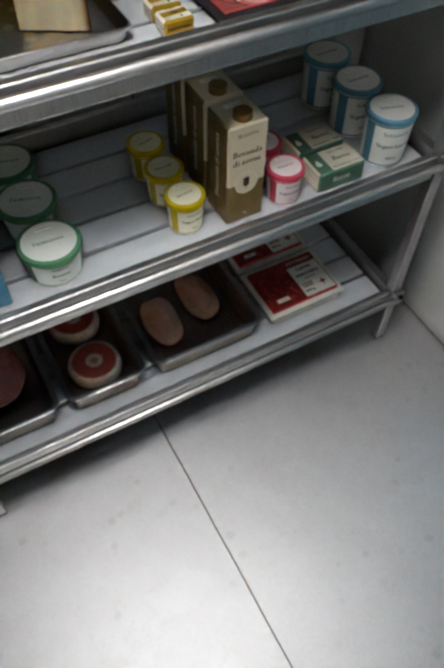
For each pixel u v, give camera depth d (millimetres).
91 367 1360
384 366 1618
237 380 1584
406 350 1649
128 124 1284
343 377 1596
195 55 751
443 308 1602
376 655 1221
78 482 1417
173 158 1112
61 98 731
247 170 1038
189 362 1419
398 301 1522
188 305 1498
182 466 1449
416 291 1676
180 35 755
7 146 1132
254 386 1575
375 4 829
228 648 1223
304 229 1678
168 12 791
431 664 1214
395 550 1341
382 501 1405
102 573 1302
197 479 1427
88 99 749
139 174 1162
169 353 1431
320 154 1171
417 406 1550
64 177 1179
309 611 1266
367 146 1194
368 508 1395
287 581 1299
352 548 1342
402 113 1141
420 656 1222
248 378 1588
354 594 1287
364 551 1339
